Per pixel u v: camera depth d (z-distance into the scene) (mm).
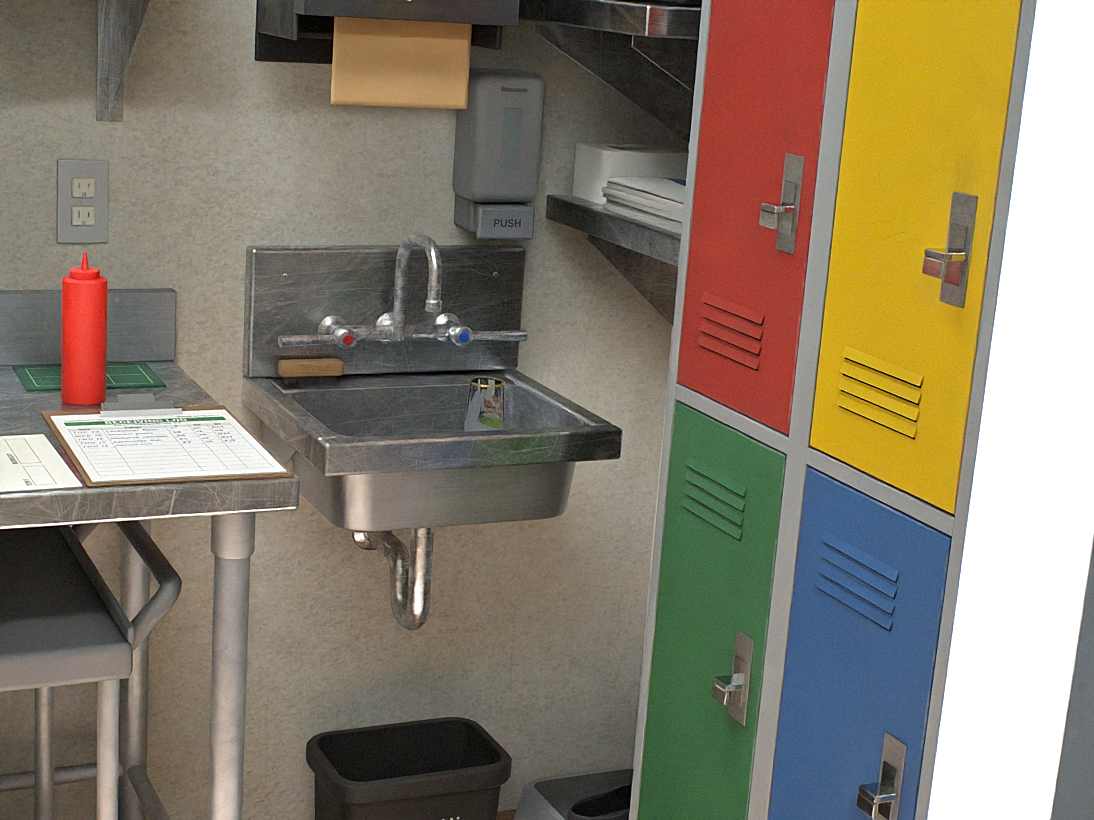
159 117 2464
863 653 1926
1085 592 1853
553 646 2957
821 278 1969
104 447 2056
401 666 2844
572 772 3037
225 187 2528
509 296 2722
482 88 2560
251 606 2706
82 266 2229
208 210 2526
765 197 2065
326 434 2313
